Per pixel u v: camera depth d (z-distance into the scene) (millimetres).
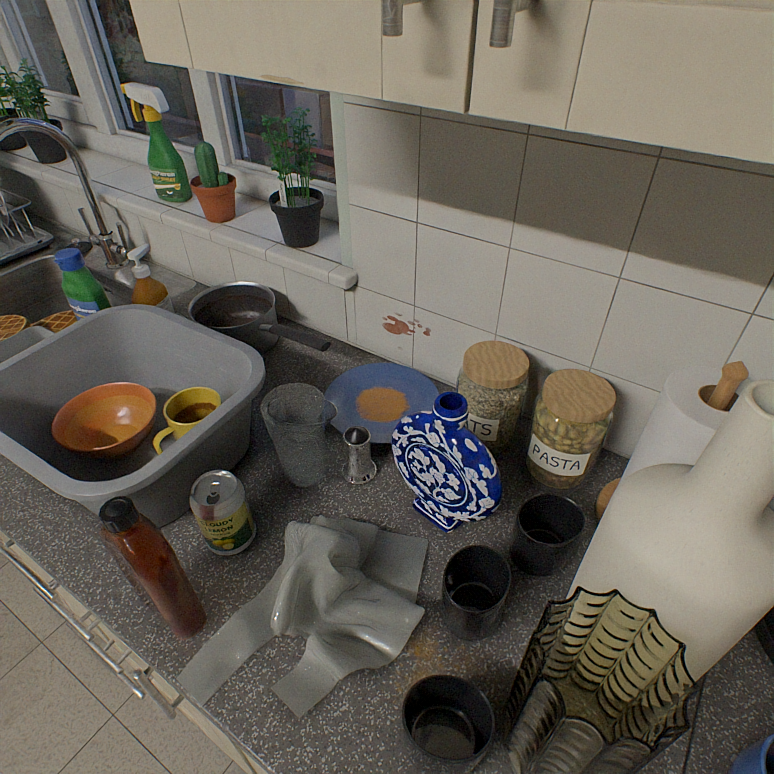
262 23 398
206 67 452
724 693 579
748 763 476
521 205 696
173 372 929
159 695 731
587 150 614
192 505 645
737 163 542
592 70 297
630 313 696
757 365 643
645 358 720
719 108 275
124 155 1364
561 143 626
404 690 584
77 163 1130
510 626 635
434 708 566
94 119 1349
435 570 690
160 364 934
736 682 587
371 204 833
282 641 625
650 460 630
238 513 658
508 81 324
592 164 620
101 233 1237
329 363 1011
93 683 1431
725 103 273
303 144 926
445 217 771
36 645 1508
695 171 567
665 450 604
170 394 943
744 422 356
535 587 672
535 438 742
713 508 399
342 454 840
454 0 316
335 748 544
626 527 442
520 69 317
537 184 669
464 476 631
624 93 295
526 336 810
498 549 712
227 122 1123
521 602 657
